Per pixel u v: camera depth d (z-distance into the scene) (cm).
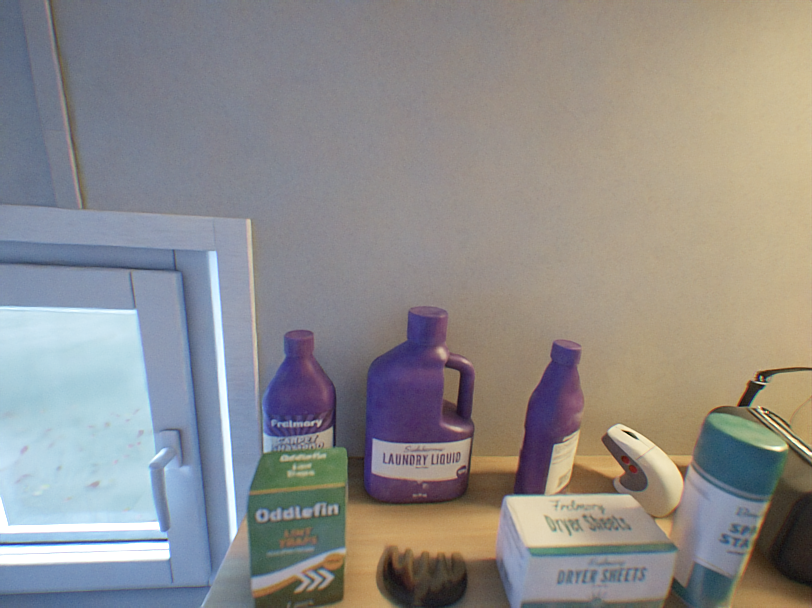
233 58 41.8
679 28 45.3
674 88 47.0
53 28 39.5
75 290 47.2
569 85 45.8
